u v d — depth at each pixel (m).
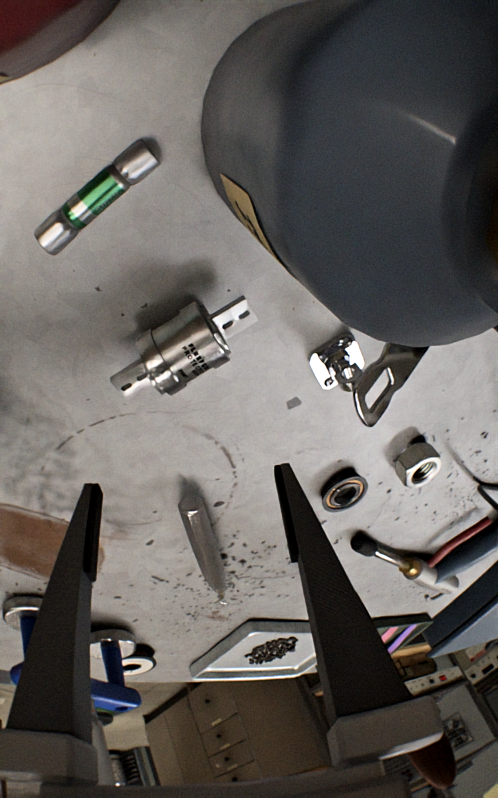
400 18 0.078
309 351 0.247
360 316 0.125
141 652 0.378
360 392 0.218
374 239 0.102
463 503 0.410
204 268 0.202
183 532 0.301
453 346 0.281
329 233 0.105
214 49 0.148
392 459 0.327
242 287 0.214
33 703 0.087
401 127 0.085
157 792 0.072
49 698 0.088
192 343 0.190
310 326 0.238
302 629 0.433
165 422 0.244
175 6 0.132
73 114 0.147
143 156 0.154
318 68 0.086
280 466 0.149
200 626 0.388
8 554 0.264
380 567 0.428
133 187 0.172
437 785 0.265
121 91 0.148
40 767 0.073
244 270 0.209
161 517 0.286
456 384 0.304
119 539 0.287
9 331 0.188
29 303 0.185
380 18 0.079
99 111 0.150
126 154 0.154
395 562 0.399
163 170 0.172
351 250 0.107
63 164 0.157
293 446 0.286
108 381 0.219
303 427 0.279
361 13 0.080
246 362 0.239
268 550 0.345
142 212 0.179
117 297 0.197
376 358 0.266
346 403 0.279
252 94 0.111
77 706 0.090
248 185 0.126
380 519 0.372
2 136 0.142
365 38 0.080
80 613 0.111
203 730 2.355
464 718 2.313
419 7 0.077
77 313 0.195
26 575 0.282
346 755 0.077
